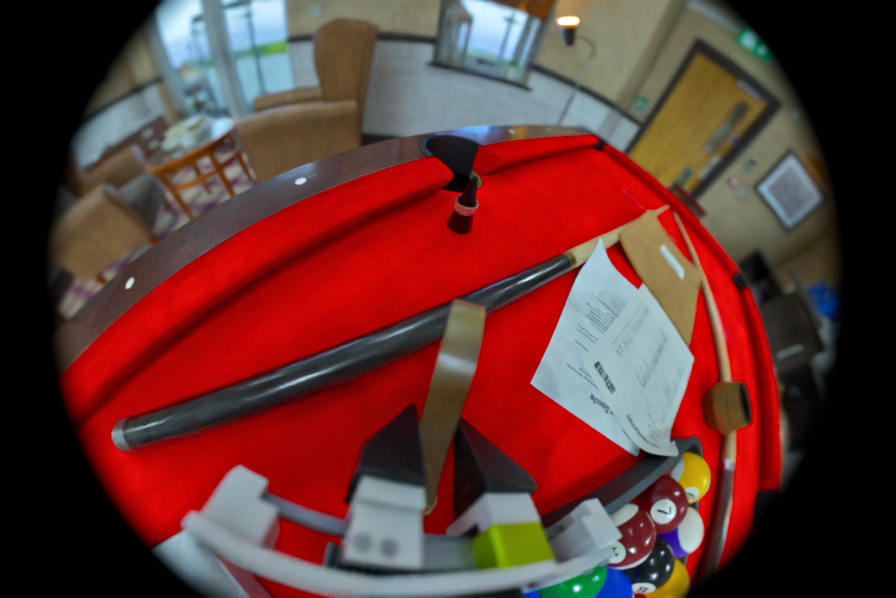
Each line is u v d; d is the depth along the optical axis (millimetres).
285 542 61
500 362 156
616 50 803
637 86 1257
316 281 162
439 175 209
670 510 62
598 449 126
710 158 1191
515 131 355
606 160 571
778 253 841
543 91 1205
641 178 573
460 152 291
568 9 665
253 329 130
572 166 421
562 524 62
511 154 279
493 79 1158
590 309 200
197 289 99
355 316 154
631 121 1607
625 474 109
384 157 212
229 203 142
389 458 63
